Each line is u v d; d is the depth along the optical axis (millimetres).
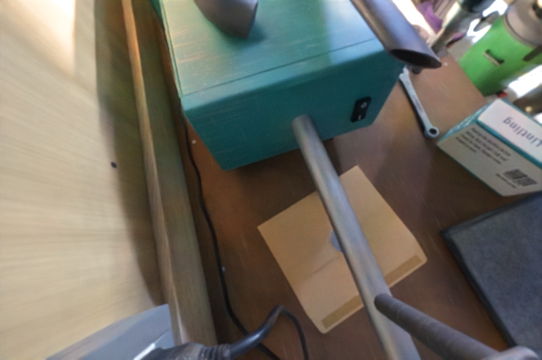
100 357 99
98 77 236
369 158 348
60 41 197
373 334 275
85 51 228
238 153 261
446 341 97
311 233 316
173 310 216
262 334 129
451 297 282
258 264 309
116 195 205
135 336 122
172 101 405
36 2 183
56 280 130
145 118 289
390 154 348
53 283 128
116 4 345
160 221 245
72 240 148
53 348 118
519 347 76
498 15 1068
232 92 186
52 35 189
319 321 282
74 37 218
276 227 322
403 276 293
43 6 190
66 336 126
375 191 330
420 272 293
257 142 252
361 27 201
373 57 191
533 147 258
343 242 190
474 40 1488
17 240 117
